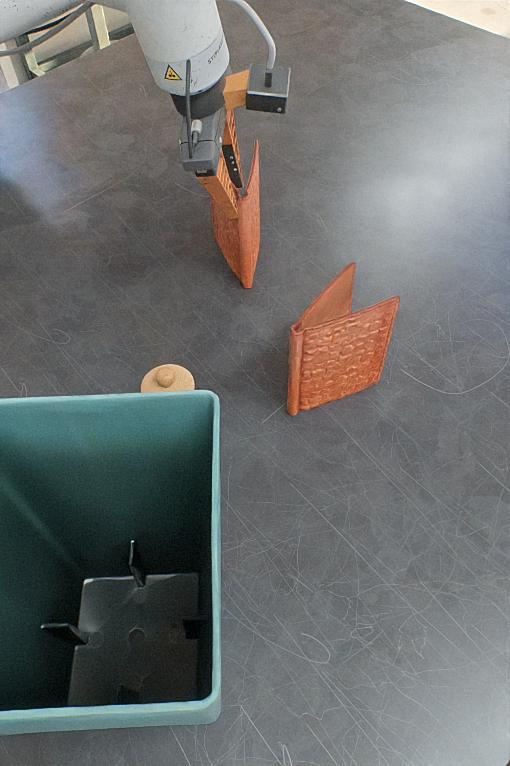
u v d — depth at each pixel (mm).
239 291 863
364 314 629
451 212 951
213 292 863
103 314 843
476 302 839
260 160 1043
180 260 903
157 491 529
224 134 707
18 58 2361
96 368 788
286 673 571
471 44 1253
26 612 521
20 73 2399
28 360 798
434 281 865
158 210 972
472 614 598
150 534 579
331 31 1303
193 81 575
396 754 532
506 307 832
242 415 740
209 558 570
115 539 582
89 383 774
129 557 576
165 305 850
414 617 597
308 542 644
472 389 754
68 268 899
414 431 721
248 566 631
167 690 561
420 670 570
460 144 1054
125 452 479
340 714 551
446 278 867
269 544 644
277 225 944
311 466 697
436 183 994
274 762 531
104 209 977
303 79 1193
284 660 577
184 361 791
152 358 795
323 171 1021
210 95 605
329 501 671
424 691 560
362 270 881
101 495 530
